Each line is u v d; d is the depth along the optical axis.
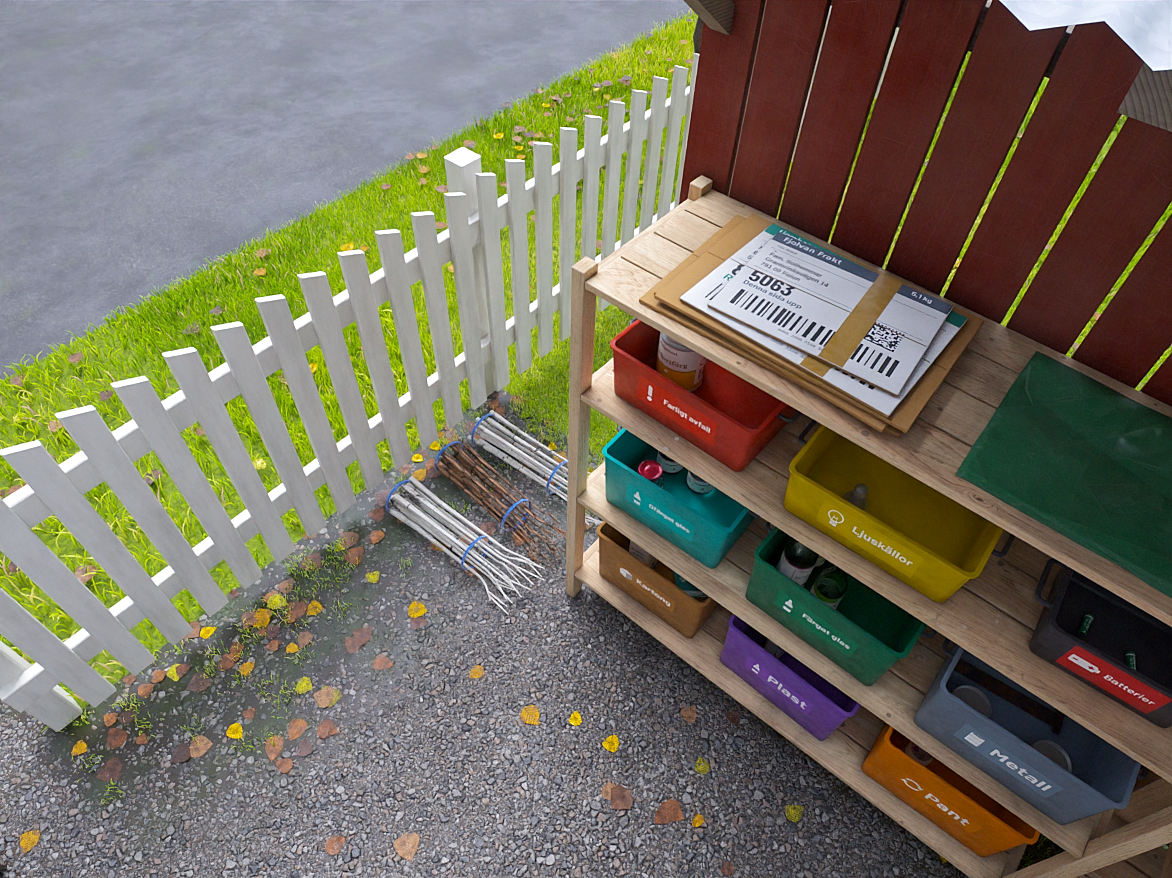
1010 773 1.521
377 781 2.066
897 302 1.380
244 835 1.967
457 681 2.254
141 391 1.711
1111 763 1.499
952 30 1.187
